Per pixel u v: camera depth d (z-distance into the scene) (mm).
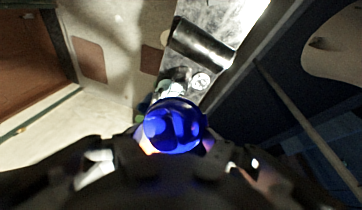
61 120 1665
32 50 1384
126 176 55
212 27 403
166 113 133
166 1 1046
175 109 117
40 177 51
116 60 1546
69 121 1689
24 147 1344
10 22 1136
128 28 1255
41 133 1486
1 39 1126
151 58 1425
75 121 1715
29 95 1533
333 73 345
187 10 384
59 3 1215
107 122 1854
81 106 1905
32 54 1392
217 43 369
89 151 88
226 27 396
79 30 1367
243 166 96
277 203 55
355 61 283
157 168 51
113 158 95
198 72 524
